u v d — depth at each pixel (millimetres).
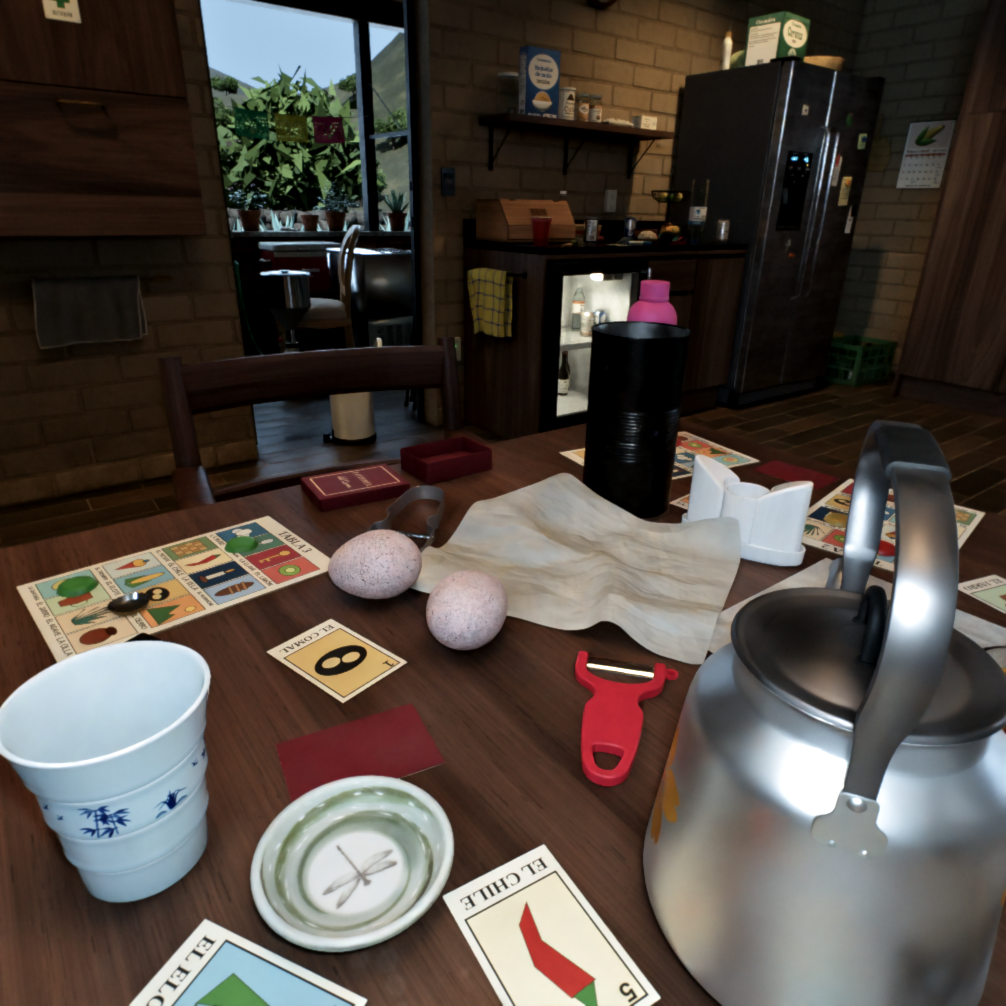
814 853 240
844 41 4624
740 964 267
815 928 246
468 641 498
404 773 410
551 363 3107
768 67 3457
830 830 233
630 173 3865
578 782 408
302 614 568
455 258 3392
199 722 323
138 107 2191
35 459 2594
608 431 715
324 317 4420
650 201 4042
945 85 4367
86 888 334
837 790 238
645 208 4036
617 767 408
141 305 2599
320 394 1278
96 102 2097
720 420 3867
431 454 907
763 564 666
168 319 2711
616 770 406
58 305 2413
